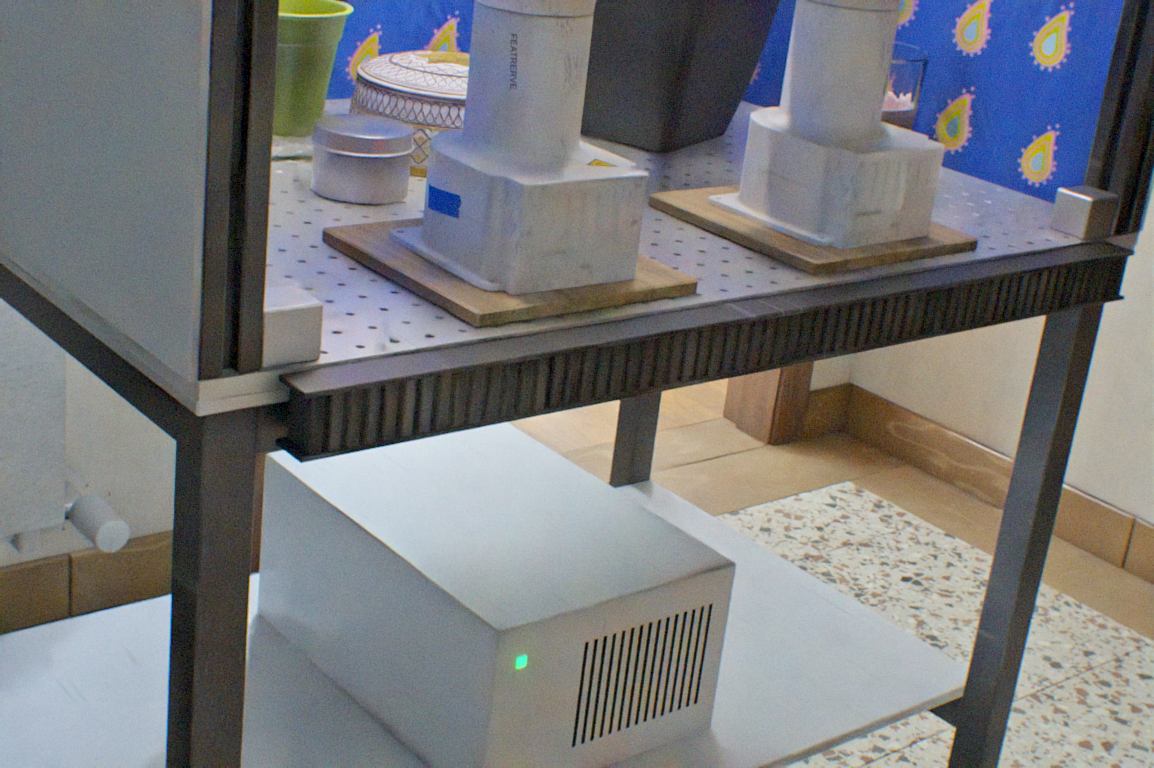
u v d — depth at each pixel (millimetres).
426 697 1436
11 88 1092
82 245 1037
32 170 1083
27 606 2016
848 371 2868
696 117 1593
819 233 1316
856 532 2523
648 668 1468
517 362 1055
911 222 1349
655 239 1318
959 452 2707
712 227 1348
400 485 1570
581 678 1417
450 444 1670
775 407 2781
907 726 2031
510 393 1060
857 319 1255
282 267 1156
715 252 1302
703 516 1976
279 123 1481
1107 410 2496
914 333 1299
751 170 1357
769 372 2776
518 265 1110
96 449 2015
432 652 1419
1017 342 2604
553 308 1116
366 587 1489
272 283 1122
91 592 2065
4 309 1764
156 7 916
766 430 2799
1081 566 2497
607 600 1407
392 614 1461
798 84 1331
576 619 1389
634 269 1174
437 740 1431
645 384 1133
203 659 1033
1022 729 2053
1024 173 1590
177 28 901
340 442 992
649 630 1451
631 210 1154
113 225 998
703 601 1484
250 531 1022
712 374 1172
